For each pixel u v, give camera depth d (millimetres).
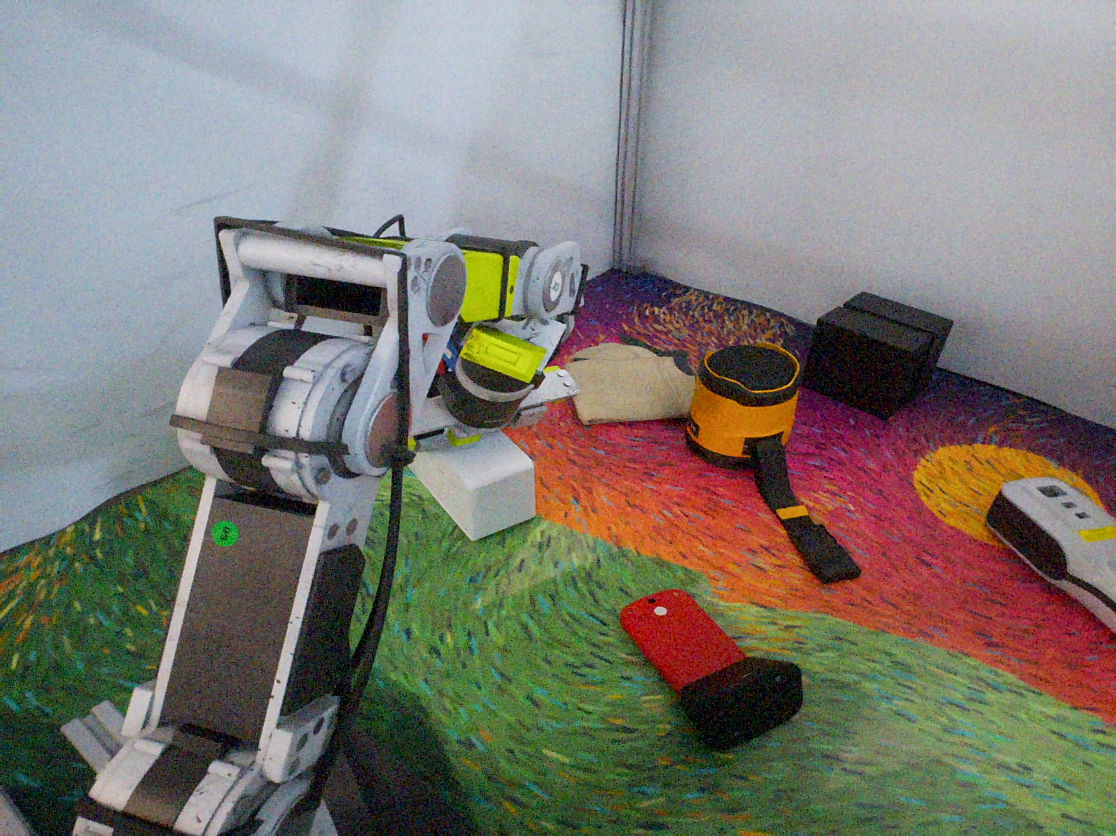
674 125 965
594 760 527
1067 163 731
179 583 340
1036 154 742
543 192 952
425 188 815
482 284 407
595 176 998
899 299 903
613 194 1047
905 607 634
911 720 553
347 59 684
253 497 356
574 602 635
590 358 906
